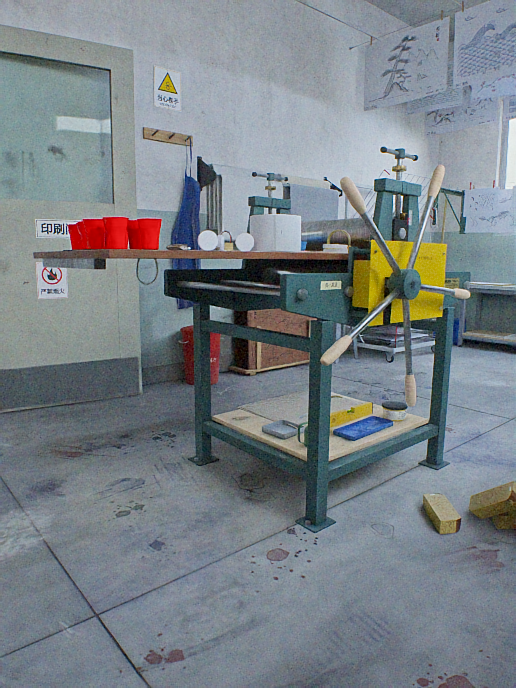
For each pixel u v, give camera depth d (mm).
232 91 3401
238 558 1382
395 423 1944
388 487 1824
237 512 1638
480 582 1269
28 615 1134
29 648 1033
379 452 1721
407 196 1648
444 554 1398
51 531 1502
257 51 3489
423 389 3215
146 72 2979
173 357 3391
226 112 3394
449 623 1122
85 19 2699
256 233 1426
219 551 1415
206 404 2004
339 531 1524
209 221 3380
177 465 2010
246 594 1229
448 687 943
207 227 3426
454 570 1323
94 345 2840
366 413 2037
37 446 2188
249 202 2053
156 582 1271
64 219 2651
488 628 1103
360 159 4364
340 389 3208
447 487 1821
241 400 2945
